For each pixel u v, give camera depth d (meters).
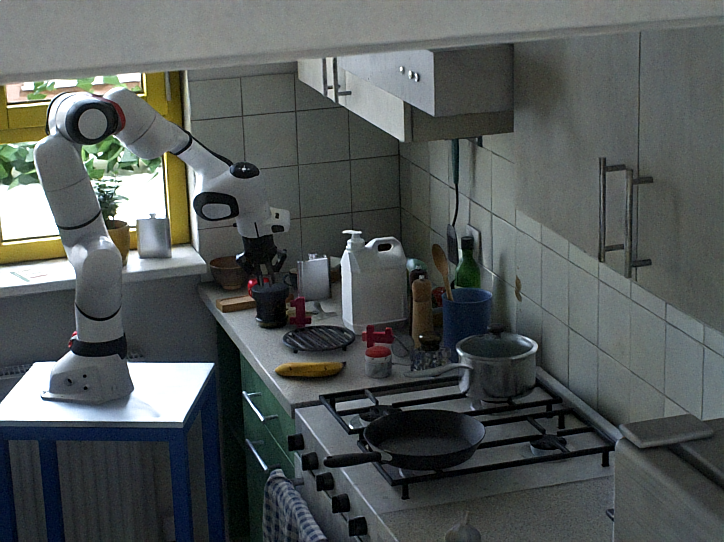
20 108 4.411
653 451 1.996
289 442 3.645
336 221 4.688
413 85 3.067
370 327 4.031
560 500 3.171
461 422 3.398
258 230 4.030
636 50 2.506
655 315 3.258
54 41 0.993
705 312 2.392
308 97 4.567
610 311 3.453
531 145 2.941
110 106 3.784
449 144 4.279
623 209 2.613
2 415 3.871
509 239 3.953
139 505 4.629
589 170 2.718
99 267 3.791
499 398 3.577
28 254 4.547
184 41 1.016
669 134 2.435
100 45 1.002
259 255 4.118
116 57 1.006
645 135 2.510
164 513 4.710
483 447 3.363
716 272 2.347
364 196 4.694
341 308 4.355
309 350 4.004
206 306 4.647
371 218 4.718
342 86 4.038
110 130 3.774
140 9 1.003
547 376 3.752
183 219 4.654
